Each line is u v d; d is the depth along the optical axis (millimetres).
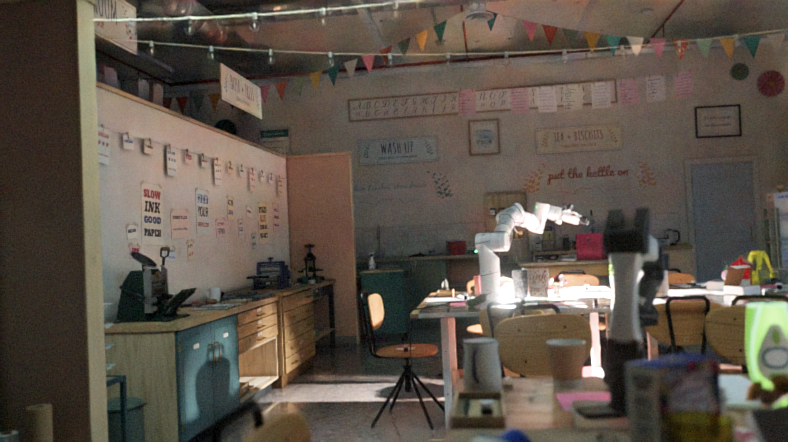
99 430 2627
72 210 2613
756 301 3478
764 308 1406
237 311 4636
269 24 7790
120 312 3974
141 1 5810
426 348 4392
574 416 1451
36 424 2431
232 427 4415
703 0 7665
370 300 4347
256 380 5300
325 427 4310
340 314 7749
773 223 5927
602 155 9802
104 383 2677
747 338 1425
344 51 9036
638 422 1023
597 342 4474
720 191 9566
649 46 9502
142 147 4587
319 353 7219
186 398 3826
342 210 7773
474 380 1721
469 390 1732
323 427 4313
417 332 8482
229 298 5124
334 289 7765
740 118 9526
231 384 4487
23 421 2622
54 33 2641
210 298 5234
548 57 8678
